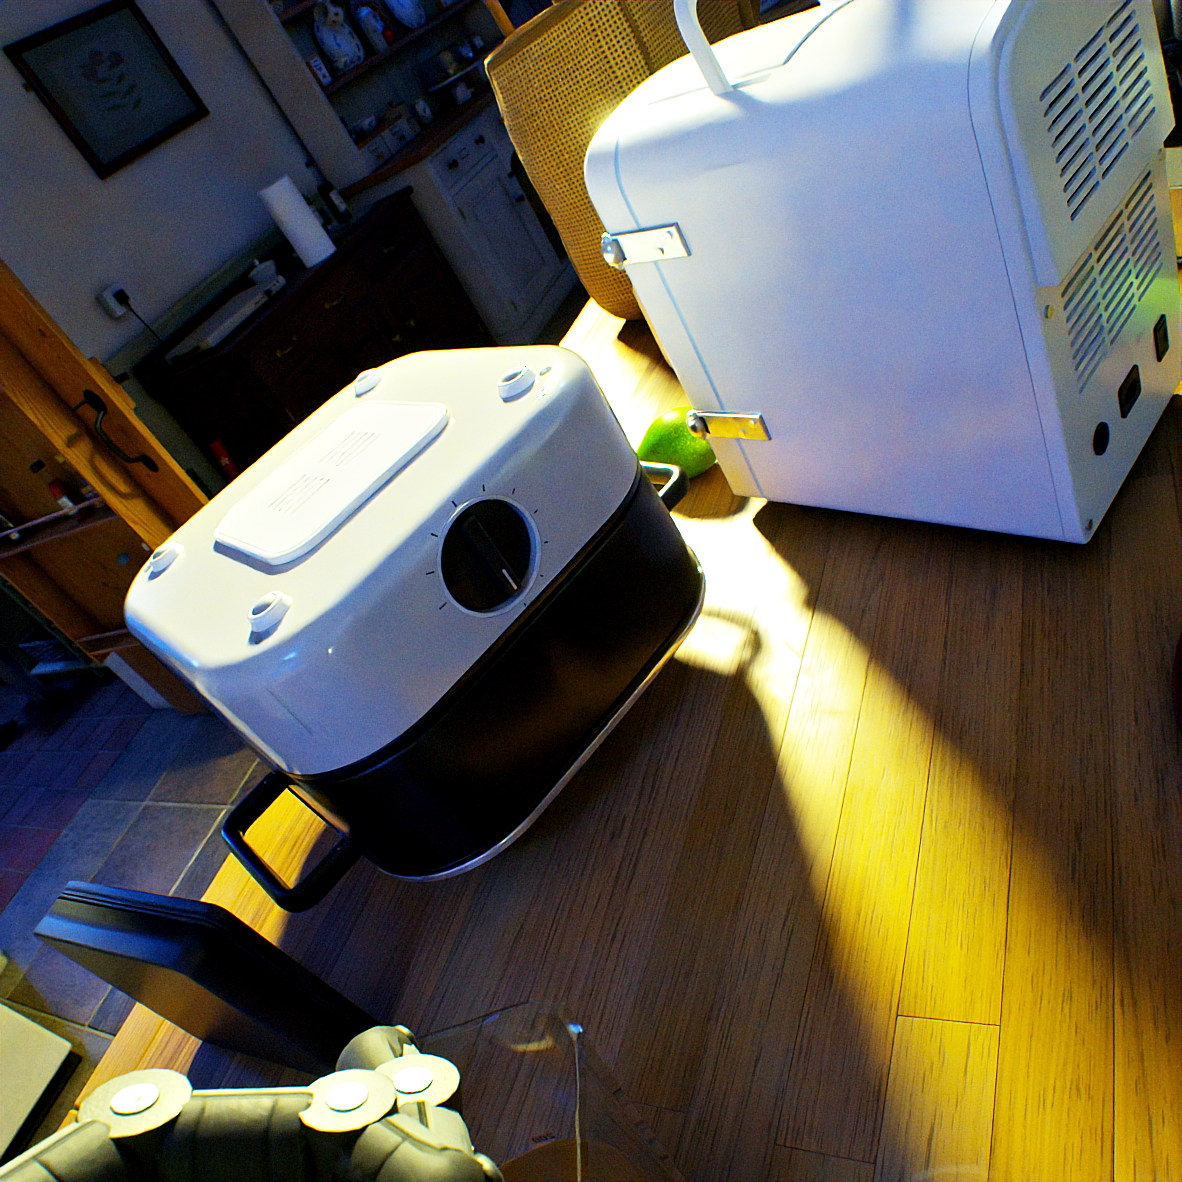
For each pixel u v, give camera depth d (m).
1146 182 0.473
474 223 3.690
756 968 0.427
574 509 0.471
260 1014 0.429
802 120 0.424
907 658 0.522
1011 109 0.360
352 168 3.563
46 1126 1.857
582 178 0.935
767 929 0.439
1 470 2.219
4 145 2.580
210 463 3.097
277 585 0.444
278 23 3.219
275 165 3.459
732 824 0.495
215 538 0.524
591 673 0.499
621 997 0.448
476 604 0.447
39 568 2.503
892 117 0.391
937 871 0.420
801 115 0.423
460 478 0.436
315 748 0.427
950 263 0.424
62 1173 0.123
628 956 0.463
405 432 0.501
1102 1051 0.334
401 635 0.418
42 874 2.626
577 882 0.514
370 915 0.568
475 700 0.453
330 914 0.585
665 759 0.552
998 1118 0.335
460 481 0.434
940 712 0.485
